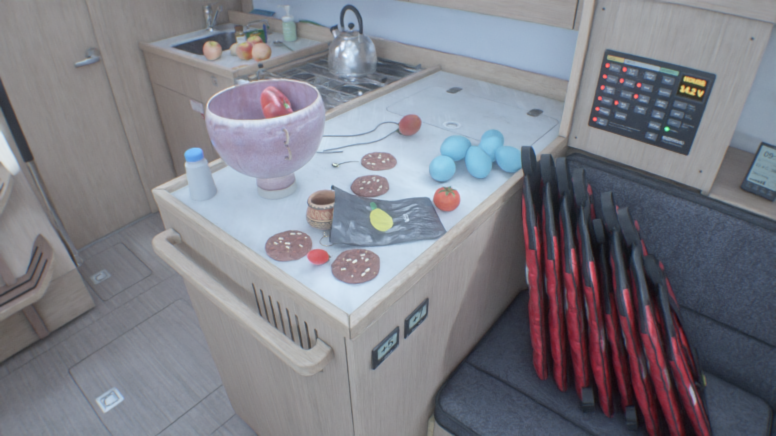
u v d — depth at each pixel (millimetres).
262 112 1060
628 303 794
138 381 1653
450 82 1630
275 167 902
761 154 1059
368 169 1122
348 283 802
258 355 1058
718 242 1031
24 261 1696
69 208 2161
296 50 1913
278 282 787
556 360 1044
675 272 1126
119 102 2164
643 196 1114
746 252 996
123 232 2406
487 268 1100
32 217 1737
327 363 772
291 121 858
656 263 905
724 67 923
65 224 2171
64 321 1848
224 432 1498
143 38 2145
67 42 1885
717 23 894
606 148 1185
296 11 2243
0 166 1634
